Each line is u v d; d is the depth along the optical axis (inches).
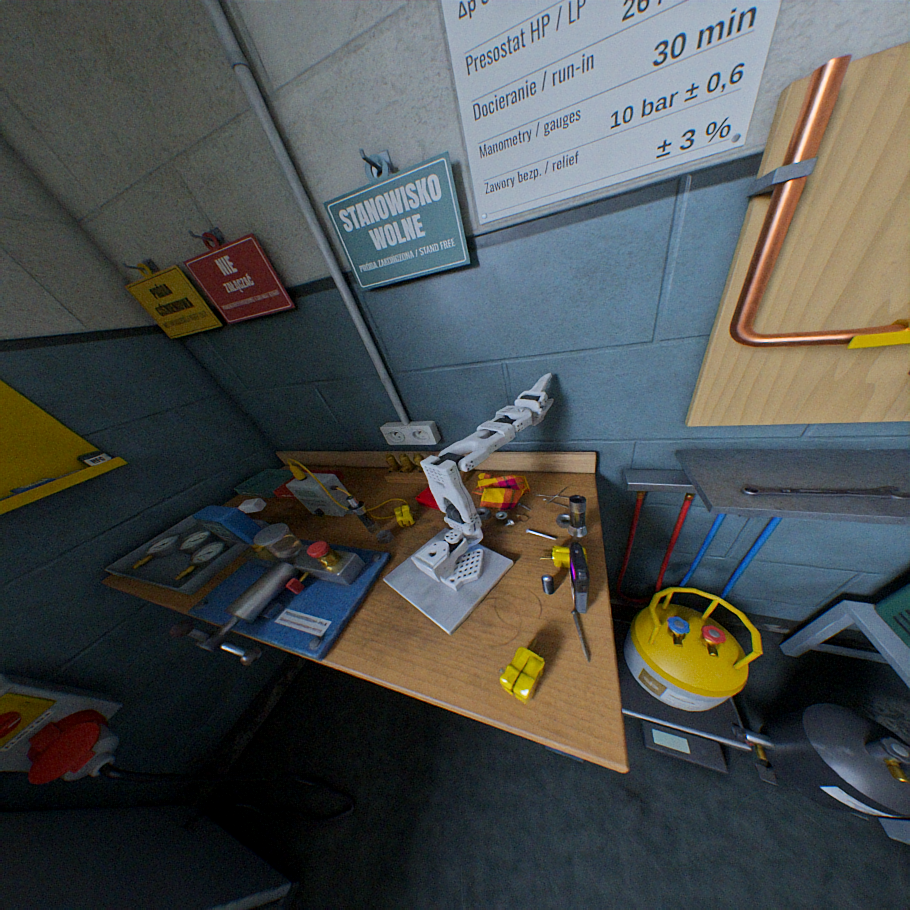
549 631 14.76
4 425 20.95
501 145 14.42
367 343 23.59
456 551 17.60
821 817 24.84
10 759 19.61
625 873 24.12
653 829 25.77
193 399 31.61
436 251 17.67
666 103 12.25
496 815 28.01
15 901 15.26
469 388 24.81
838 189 12.21
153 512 28.54
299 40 13.93
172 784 29.72
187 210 21.02
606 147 13.53
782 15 10.36
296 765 33.88
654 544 32.12
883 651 23.80
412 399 27.41
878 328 12.50
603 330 18.90
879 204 12.18
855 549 25.20
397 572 19.32
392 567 20.43
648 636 28.14
